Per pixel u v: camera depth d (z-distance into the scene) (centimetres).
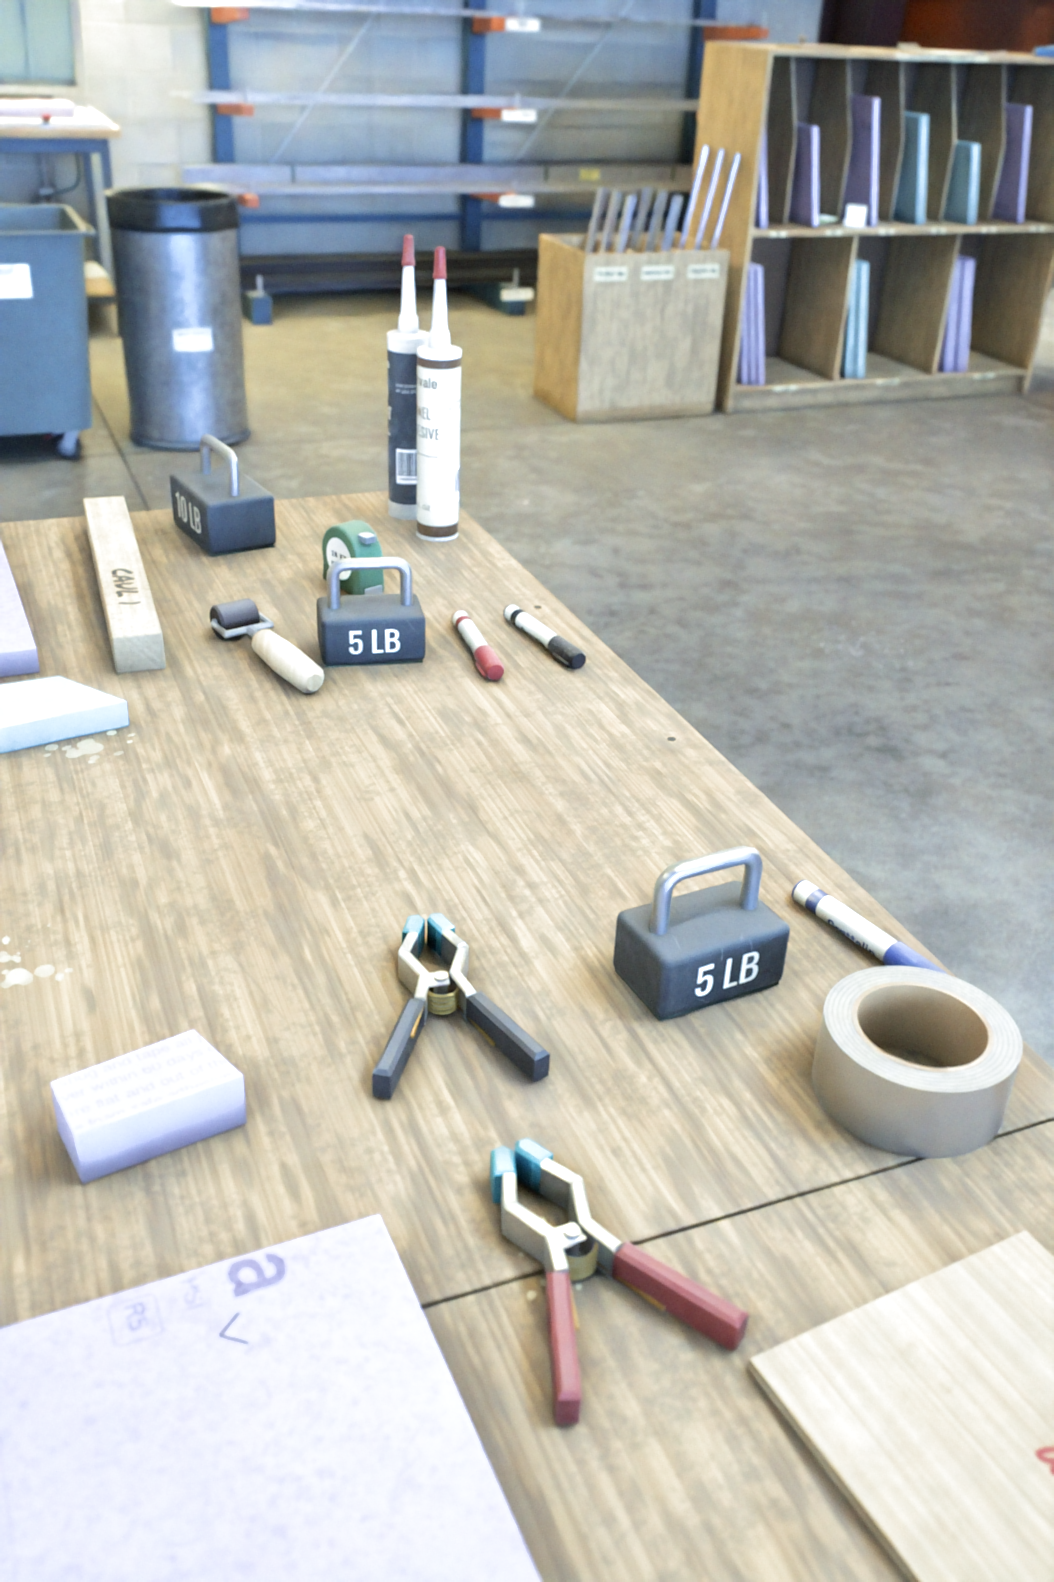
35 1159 76.3
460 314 704.0
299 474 469.5
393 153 718.9
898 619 382.4
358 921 96.8
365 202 725.4
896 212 569.3
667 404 549.1
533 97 687.3
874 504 468.5
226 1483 57.3
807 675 348.4
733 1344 67.0
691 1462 62.4
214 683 127.9
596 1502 60.5
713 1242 73.4
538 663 134.7
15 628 130.4
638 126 760.6
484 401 561.0
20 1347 62.6
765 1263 72.3
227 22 635.9
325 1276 66.5
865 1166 78.6
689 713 327.2
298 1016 87.7
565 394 542.8
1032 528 454.1
